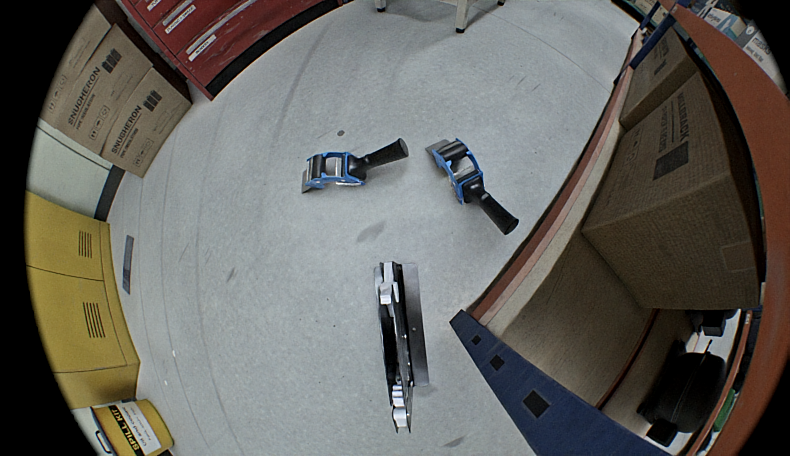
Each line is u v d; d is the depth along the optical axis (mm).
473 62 549
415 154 479
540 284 304
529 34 603
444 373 384
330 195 461
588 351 276
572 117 511
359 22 613
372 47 569
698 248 123
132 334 349
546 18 653
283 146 491
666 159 168
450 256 433
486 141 487
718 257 95
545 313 294
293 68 560
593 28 678
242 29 439
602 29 691
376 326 405
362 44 574
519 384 120
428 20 607
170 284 411
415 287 418
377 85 527
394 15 619
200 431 296
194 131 528
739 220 57
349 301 415
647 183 195
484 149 482
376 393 374
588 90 542
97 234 336
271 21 502
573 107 520
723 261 88
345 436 345
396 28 594
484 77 534
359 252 436
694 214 115
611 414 238
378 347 396
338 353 392
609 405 244
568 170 473
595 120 513
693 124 120
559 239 318
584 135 498
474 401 368
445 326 405
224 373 365
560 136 494
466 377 381
